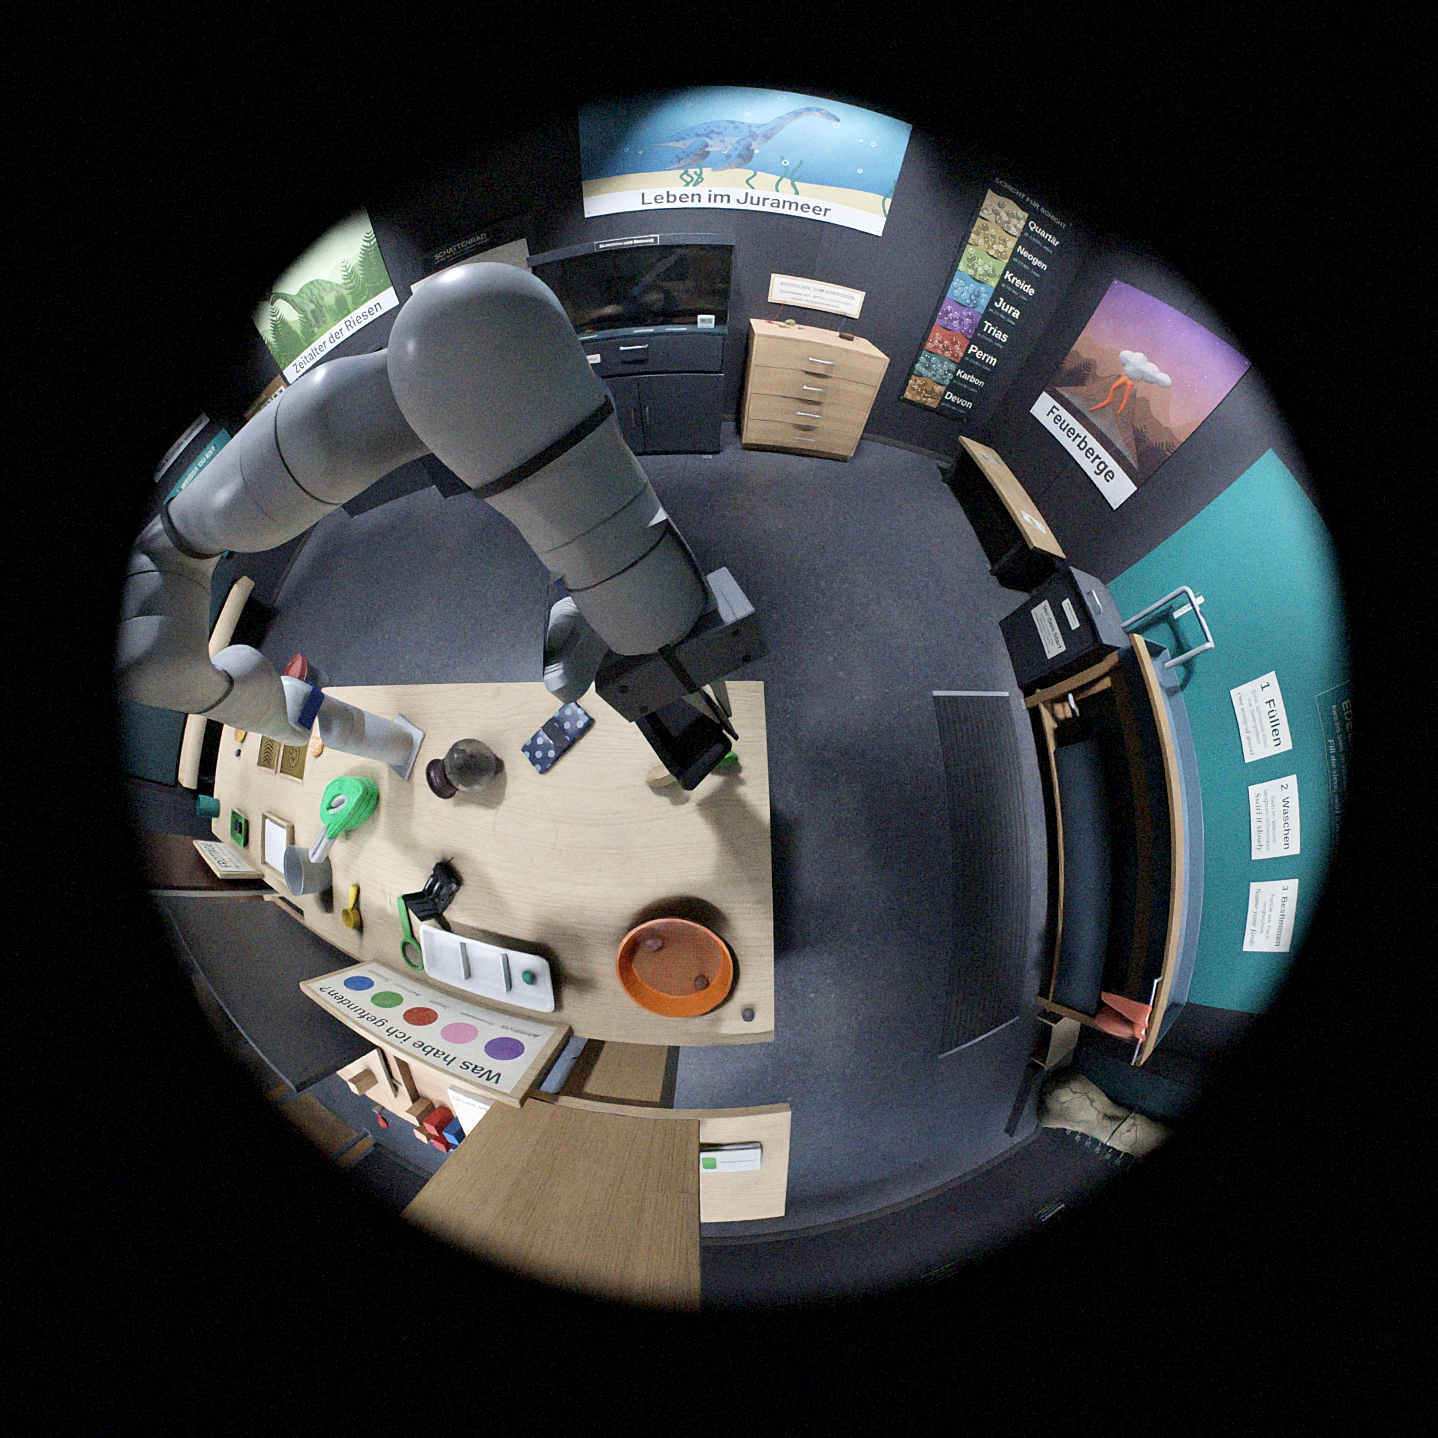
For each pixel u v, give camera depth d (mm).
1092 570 1258
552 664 180
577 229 571
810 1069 890
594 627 179
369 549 1560
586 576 145
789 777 1312
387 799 490
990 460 1687
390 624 1380
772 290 1105
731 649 219
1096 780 1016
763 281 1052
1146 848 671
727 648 217
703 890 516
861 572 1681
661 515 146
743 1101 815
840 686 1454
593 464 108
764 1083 858
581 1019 409
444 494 1695
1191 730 679
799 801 1285
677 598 174
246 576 918
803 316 1275
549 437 89
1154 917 517
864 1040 944
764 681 1433
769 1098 825
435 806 505
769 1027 434
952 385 1556
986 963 1059
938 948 1098
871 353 1217
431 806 504
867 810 1289
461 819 506
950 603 1684
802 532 1738
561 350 66
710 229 708
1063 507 1361
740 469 1896
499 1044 287
